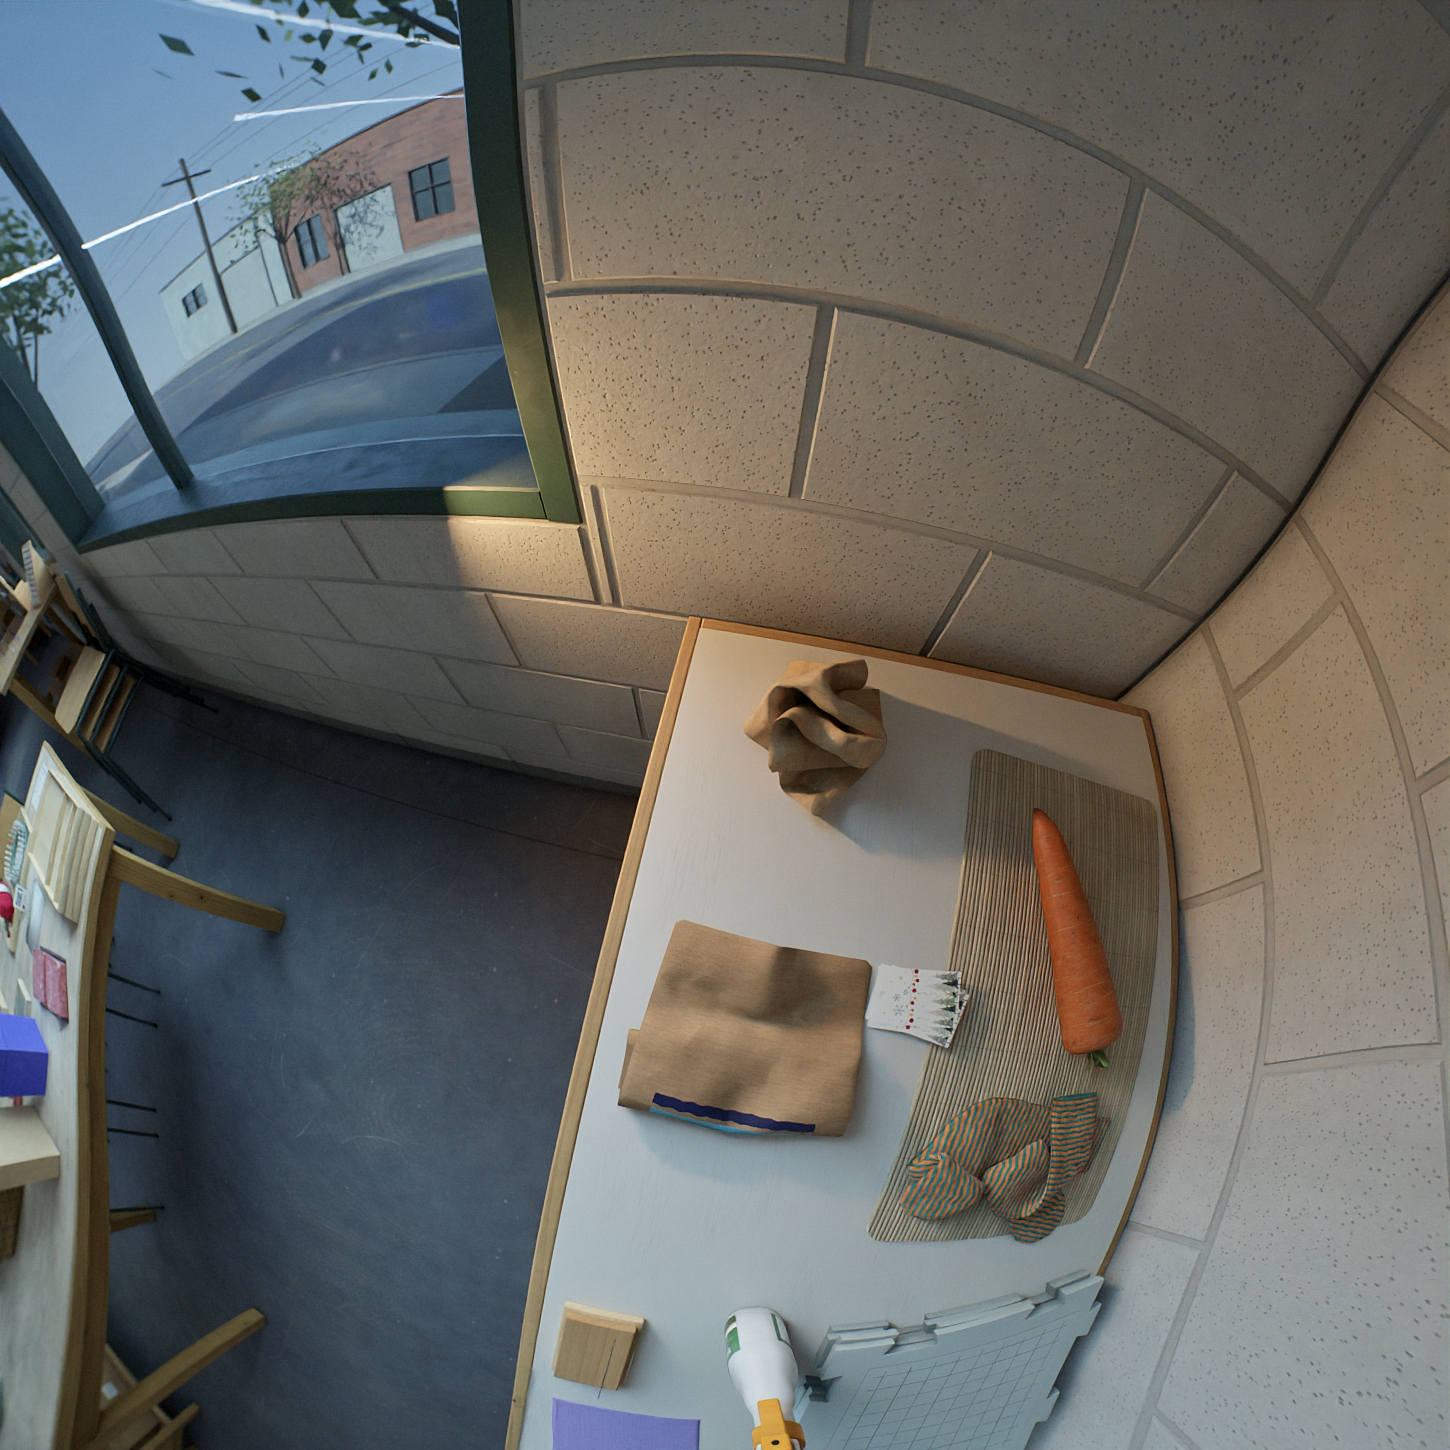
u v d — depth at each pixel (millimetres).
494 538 565
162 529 591
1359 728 165
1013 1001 357
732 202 220
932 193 180
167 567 713
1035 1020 346
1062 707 510
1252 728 325
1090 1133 269
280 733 1438
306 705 1315
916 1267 232
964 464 372
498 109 134
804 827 442
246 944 1074
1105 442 303
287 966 1065
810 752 442
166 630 1048
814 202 210
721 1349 187
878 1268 237
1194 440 257
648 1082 318
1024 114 87
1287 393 148
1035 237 181
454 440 556
